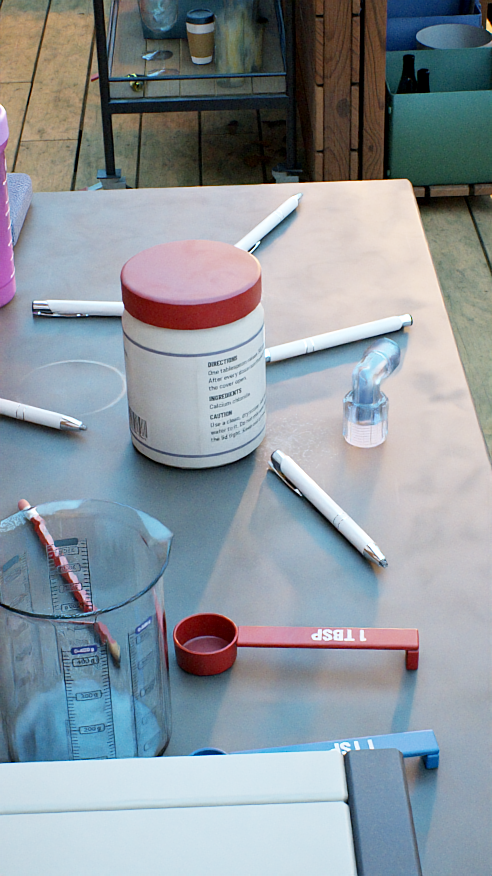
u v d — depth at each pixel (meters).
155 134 3.944
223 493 1.063
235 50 3.639
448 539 1.014
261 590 0.976
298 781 0.451
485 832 0.807
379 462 1.089
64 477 1.084
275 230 1.396
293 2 3.296
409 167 3.452
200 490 1.067
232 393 1.058
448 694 0.894
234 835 0.435
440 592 0.970
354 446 1.106
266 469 1.085
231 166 3.768
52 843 0.434
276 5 3.913
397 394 1.162
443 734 0.867
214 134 3.939
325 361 1.205
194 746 0.864
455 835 0.806
